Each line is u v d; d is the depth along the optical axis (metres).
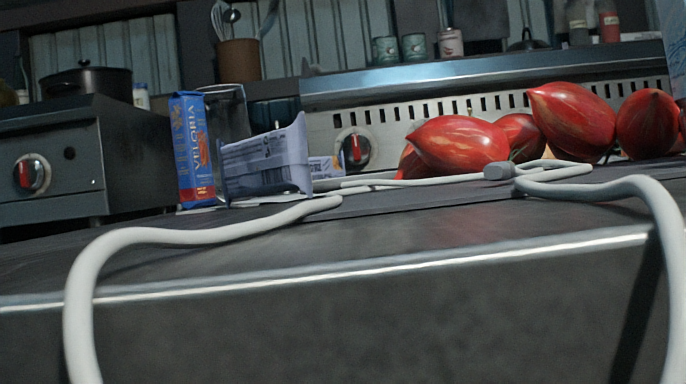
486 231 0.157
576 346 0.131
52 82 1.785
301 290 0.133
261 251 0.176
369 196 0.445
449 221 0.200
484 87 1.433
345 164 1.445
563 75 1.421
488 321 0.132
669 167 0.328
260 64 2.335
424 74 1.401
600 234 0.132
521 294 0.131
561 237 0.133
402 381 0.133
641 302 0.131
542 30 2.494
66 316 0.125
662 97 0.515
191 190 0.731
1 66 2.471
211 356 0.134
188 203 0.733
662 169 0.314
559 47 1.530
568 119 0.549
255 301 0.133
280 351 0.133
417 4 2.418
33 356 0.135
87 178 1.535
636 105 0.525
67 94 1.774
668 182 0.254
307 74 1.657
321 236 0.201
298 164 0.545
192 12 2.443
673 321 0.111
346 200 0.419
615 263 0.131
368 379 0.133
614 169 0.400
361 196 0.467
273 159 0.565
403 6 2.419
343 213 0.275
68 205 1.532
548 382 0.132
